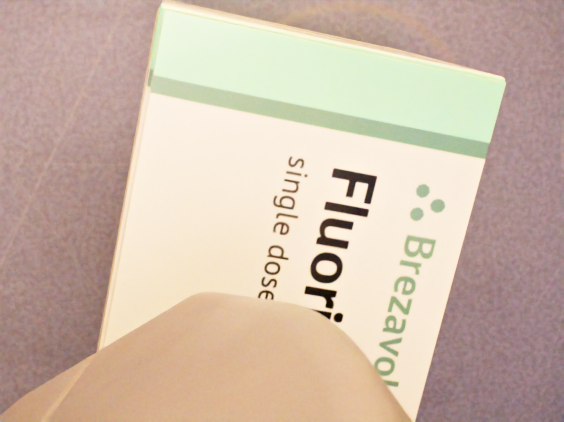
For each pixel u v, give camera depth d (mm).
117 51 230
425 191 166
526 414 264
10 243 238
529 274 254
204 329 90
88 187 237
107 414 81
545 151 247
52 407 99
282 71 158
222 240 163
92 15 227
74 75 230
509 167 247
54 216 238
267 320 79
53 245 239
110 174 237
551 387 263
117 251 164
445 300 171
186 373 78
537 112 244
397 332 172
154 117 156
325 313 169
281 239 164
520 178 248
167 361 87
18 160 233
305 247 165
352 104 161
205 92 157
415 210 167
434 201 167
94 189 237
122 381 90
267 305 85
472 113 164
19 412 107
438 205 167
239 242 163
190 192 160
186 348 87
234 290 165
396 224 167
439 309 172
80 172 236
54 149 234
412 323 172
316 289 168
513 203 249
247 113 158
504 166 247
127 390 85
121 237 163
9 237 238
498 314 256
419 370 174
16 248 238
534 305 257
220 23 154
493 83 163
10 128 231
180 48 154
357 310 170
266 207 163
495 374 260
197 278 164
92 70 230
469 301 254
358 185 164
